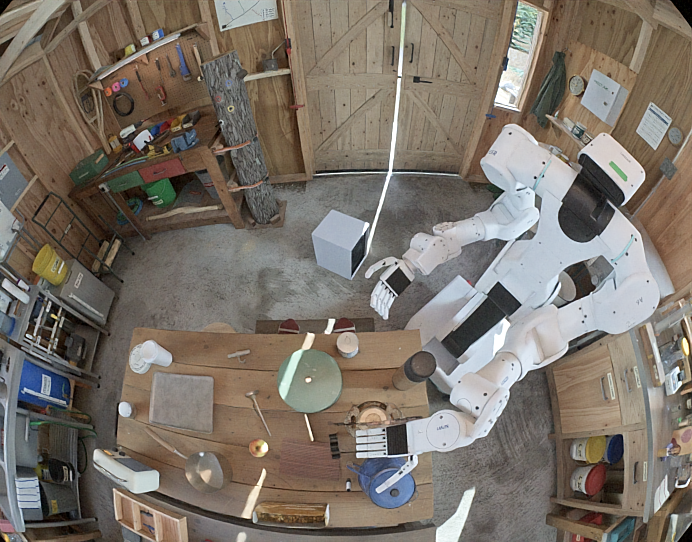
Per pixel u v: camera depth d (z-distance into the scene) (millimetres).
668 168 497
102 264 1801
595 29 577
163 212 2113
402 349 848
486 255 1946
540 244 493
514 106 1665
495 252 1960
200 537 484
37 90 675
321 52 1459
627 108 703
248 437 698
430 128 2053
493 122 1888
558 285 562
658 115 459
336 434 684
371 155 2332
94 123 1410
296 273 1913
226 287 1869
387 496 454
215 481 598
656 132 534
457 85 1626
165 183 2011
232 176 1834
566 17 718
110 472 425
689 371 350
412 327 1271
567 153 1433
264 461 656
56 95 929
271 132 2069
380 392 775
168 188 2074
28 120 726
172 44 1099
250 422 726
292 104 1843
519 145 435
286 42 1266
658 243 733
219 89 1128
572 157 1387
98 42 814
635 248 266
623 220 284
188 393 765
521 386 1371
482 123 1843
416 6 1074
